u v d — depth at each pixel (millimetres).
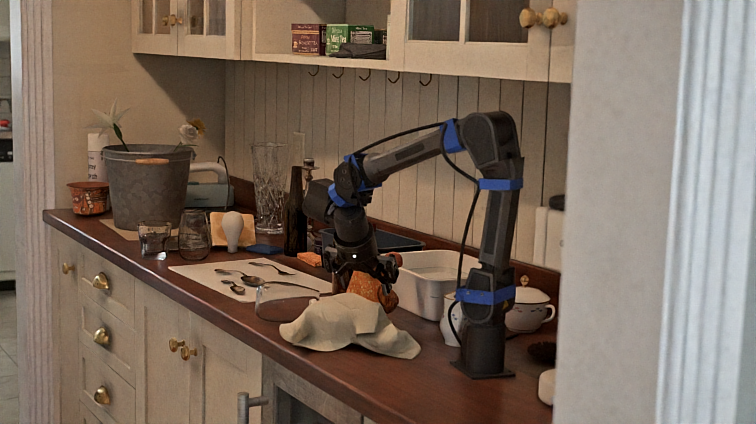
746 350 1098
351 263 2044
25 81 3351
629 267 1064
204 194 3475
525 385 1790
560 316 1166
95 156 3390
